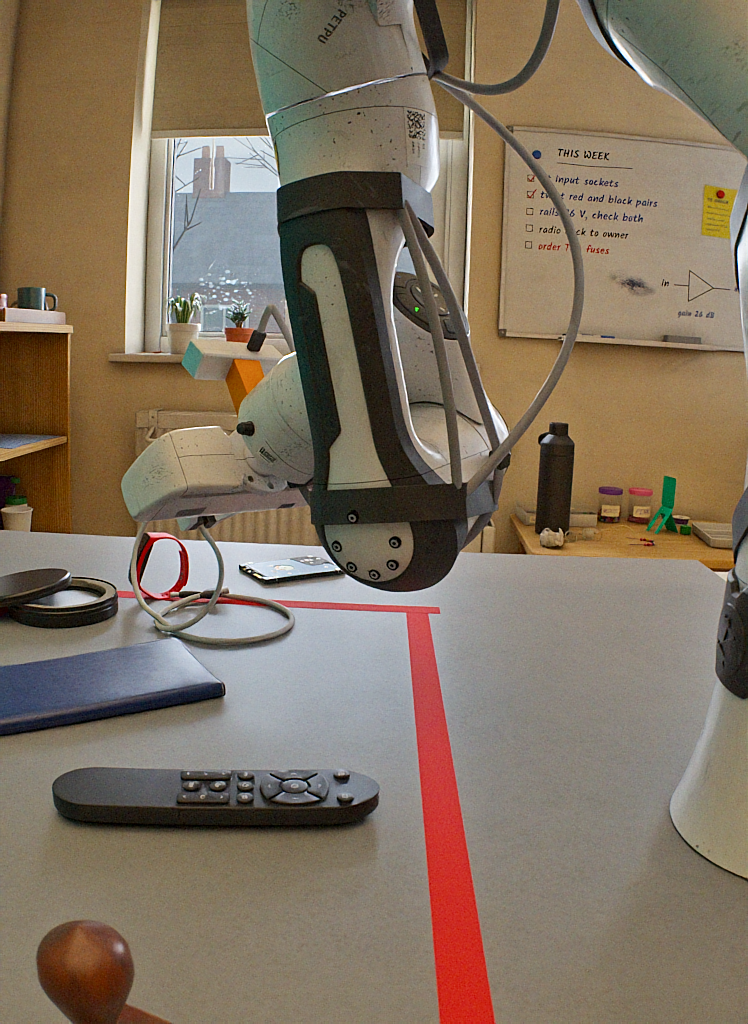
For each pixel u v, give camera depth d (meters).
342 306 0.479
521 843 0.413
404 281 0.557
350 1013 0.288
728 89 0.327
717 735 0.408
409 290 0.552
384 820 0.434
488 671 0.655
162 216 2.506
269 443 0.618
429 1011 0.290
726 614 0.406
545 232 2.285
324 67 0.462
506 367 2.363
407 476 0.495
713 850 0.389
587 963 0.317
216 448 0.648
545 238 2.288
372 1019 0.285
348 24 0.454
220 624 0.743
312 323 0.489
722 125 0.340
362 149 0.474
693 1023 0.275
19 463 2.305
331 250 0.471
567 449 2.066
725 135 0.342
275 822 0.415
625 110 2.227
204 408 2.417
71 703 0.530
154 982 0.297
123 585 0.847
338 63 0.460
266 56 0.476
